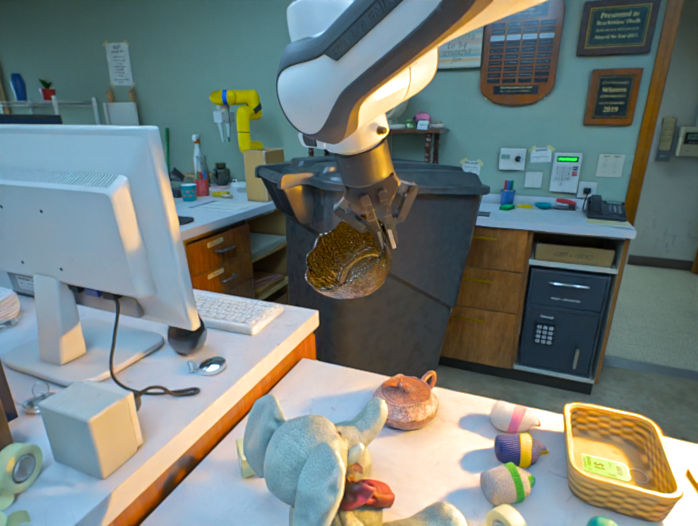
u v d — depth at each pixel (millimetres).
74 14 3091
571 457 598
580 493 585
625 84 2029
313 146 597
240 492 606
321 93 380
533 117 2235
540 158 2282
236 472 640
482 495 603
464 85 2307
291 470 426
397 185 611
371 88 353
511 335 2202
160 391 713
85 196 619
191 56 2852
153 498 588
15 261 757
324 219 1356
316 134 418
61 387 723
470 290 2207
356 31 325
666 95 3711
